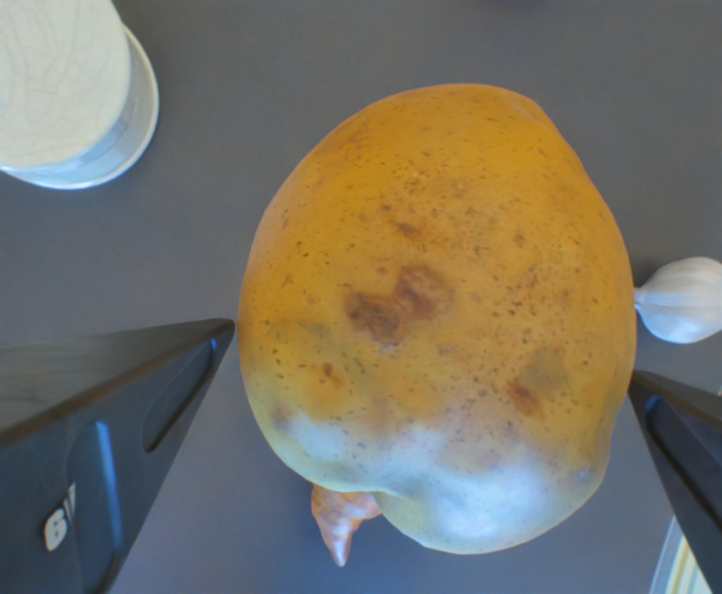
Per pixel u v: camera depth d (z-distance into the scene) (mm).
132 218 288
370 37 298
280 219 79
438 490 73
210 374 89
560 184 72
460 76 305
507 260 66
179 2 285
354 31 297
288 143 296
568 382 67
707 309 281
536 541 329
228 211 294
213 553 305
